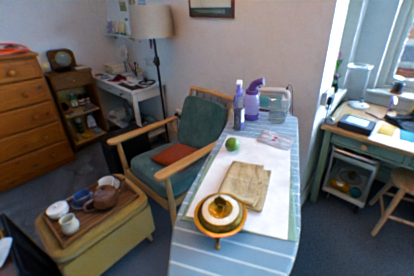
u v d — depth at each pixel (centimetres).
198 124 185.6
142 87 220.5
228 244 59.9
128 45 258.8
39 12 215.6
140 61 254.0
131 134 171.1
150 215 142.8
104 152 194.0
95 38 259.2
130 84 221.2
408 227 163.6
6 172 194.6
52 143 215.5
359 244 151.9
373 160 157.0
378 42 172.6
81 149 256.0
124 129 202.3
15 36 207.6
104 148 189.1
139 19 166.4
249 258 56.5
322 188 180.3
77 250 109.3
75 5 235.7
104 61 274.2
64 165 230.0
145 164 166.6
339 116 164.7
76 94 257.9
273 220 66.4
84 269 116.1
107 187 126.9
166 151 171.5
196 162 174.0
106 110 293.5
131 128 204.0
